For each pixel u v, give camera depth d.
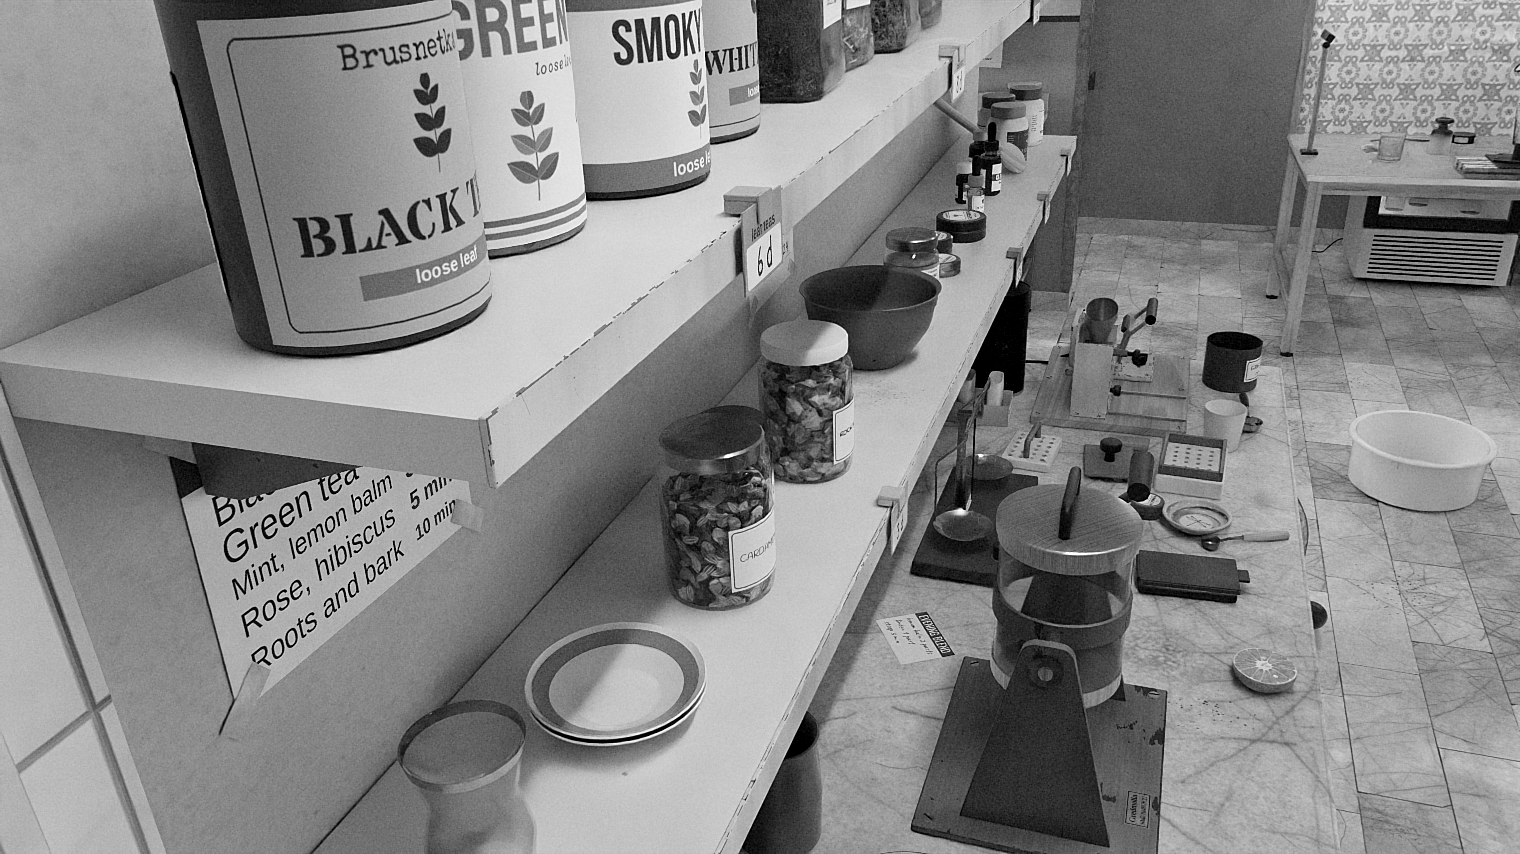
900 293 1.251
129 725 0.504
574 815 0.644
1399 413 3.695
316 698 0.619
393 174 0.386
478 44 0.465
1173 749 1.291
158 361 0.409
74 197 0.450
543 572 0.842
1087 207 6.128
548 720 0.684
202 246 0.513
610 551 0.896
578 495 0.881
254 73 0.361
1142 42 5.704
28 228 0.434
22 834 0.430
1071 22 4.622
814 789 1.148
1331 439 3.909
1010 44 4.734
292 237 0.384
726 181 0.613
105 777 0.482
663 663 0.741
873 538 0.895
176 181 0.495
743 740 0.694
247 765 0.575
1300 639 1.461
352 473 0.625
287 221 0.382
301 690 0.607
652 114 0.571
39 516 0.440
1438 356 4.500
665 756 0.684
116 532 0.486
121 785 0.491
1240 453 1.918
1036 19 1.405
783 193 0.592
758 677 0.748
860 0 0.917
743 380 1.188
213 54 0.361
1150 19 5.649
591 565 0.879
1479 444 3.540
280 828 0.604
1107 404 2.025
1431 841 2.320
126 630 0.497
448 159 0.404
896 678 1.425
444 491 0.709
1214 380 2.140
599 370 0.419
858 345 1.159
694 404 1.083
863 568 0.863
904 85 0.857
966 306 1.357
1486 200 5.284
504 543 0.785
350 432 0.372
